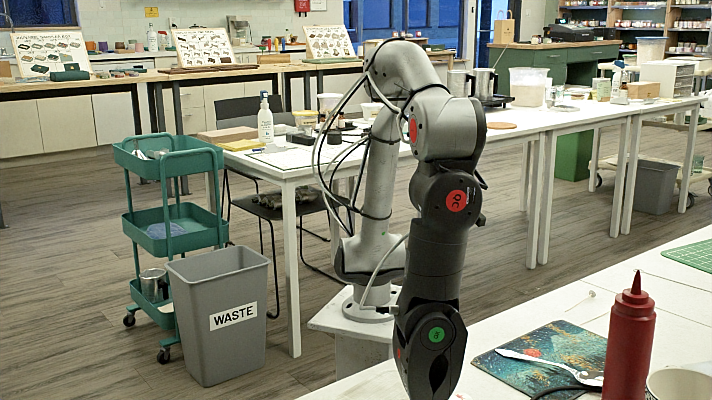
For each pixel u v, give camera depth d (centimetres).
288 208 229.4
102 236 383.0
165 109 621.5
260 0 722.7
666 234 377.0
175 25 660.3
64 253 356.5
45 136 561.8
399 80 84.3
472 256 346.4
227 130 280.3
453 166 68.4
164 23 663.5
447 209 67.5
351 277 108.4
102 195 468.9
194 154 232.2
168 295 262.2
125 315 282.8
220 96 653.2
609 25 909.8
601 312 117.4
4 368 241.5
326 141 273.0
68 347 256.2
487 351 103.8
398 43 80.5
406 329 71.0
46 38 437.8
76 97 570.2
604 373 86.9
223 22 702.0
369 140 94.3
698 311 117.4
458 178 67.1
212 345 223.6
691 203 420.3
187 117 636.8
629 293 83.0
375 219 102.9
